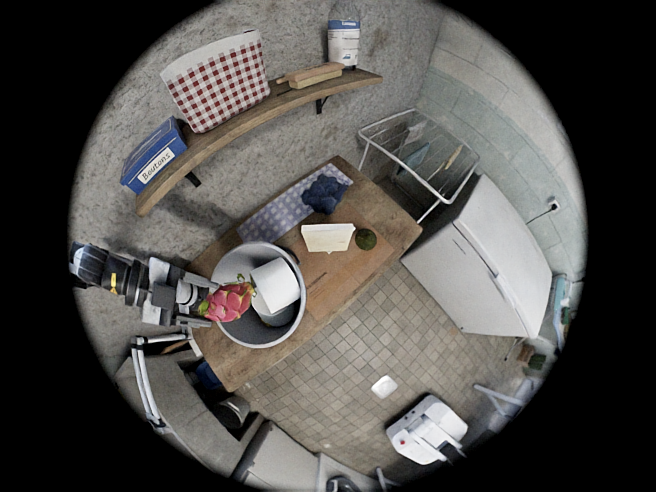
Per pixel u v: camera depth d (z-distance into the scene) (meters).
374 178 1.566
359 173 0.837
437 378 1.046
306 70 0.288
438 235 0.862
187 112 0.201
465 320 1.031
